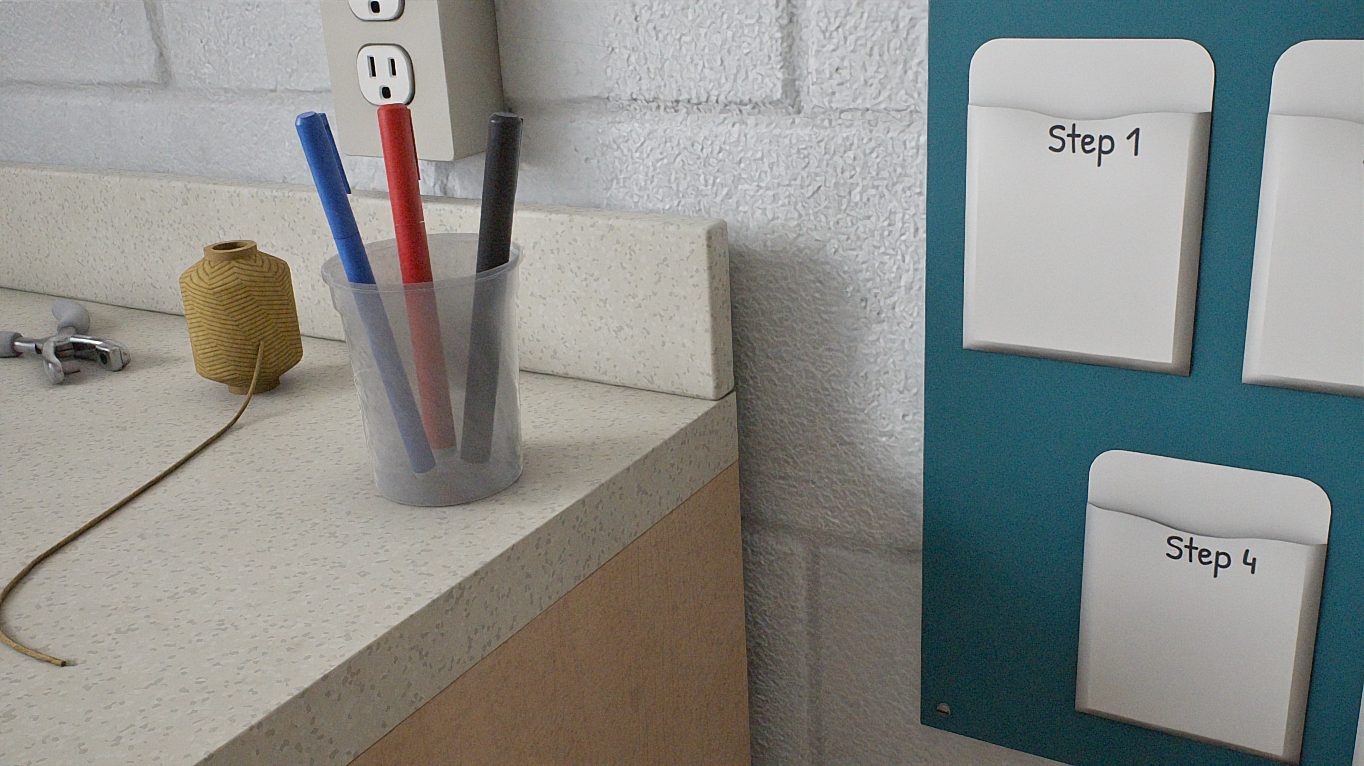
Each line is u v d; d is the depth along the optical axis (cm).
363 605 43.5
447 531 48.3
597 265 59.8
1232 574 51.8
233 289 60.3
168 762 35.9
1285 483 50.1
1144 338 50.6
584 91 61.7
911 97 53.8
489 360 50.3
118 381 66.2
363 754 41.6
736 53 57.1
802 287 59.2
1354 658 51.0
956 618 59.6
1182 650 53.9
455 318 65.4
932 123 52.7
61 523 50.8
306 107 71.5
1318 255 46.5
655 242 57.8
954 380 55.8
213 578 45.8
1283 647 51.7
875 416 59.4
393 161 51.3
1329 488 49.4
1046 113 50.2
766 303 60.4
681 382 59.5
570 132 62.9
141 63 76.8
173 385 65.2
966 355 55.2
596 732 53.7
